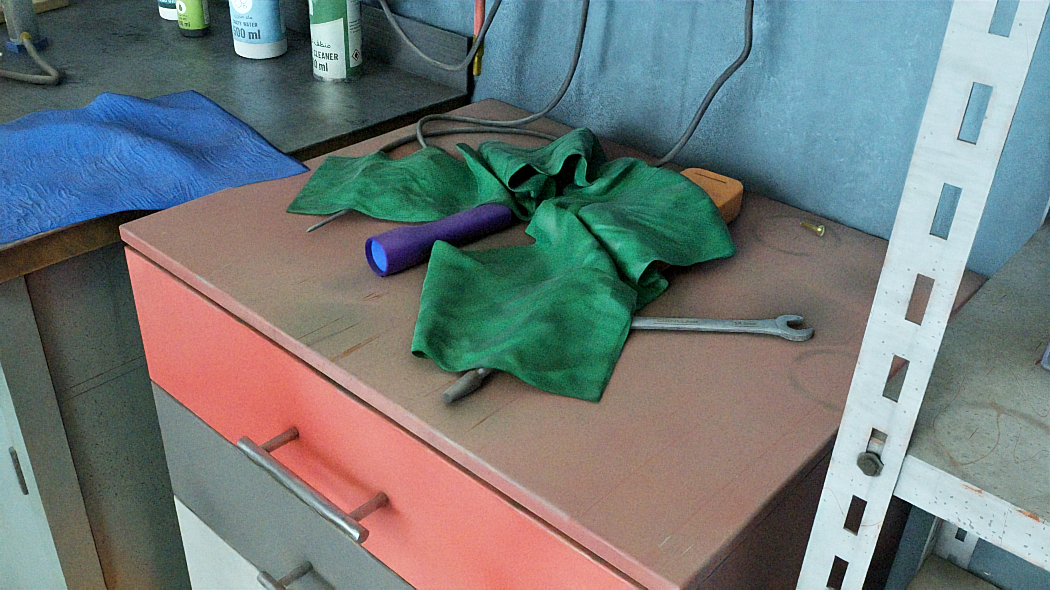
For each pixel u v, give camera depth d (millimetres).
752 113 980
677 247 832
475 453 643
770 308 814
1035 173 820
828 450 678
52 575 1096
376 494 748
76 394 991
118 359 1014
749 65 963
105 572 1109
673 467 639
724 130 1010
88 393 1002
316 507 726
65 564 1057
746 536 611
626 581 580
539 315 745
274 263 845
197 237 879
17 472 1011
